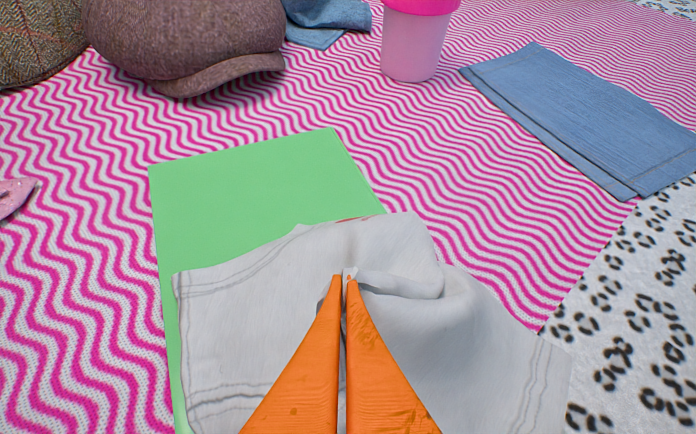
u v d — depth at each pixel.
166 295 0.236
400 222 0.241
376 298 0.154
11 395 0.204
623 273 0.276
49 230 0.278
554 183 0.337
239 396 0.189
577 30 0.567
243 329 0.204
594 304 0.258
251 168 0.317
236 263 0.240
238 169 0.316
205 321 0.212
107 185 0.311
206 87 0.370
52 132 0.353
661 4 0.661
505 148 0.367
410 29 0.392
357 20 0.509
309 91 0.420
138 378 0.213
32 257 0.262
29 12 0.400
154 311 0.240
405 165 0.344
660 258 0.287
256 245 0.265
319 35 0.506
